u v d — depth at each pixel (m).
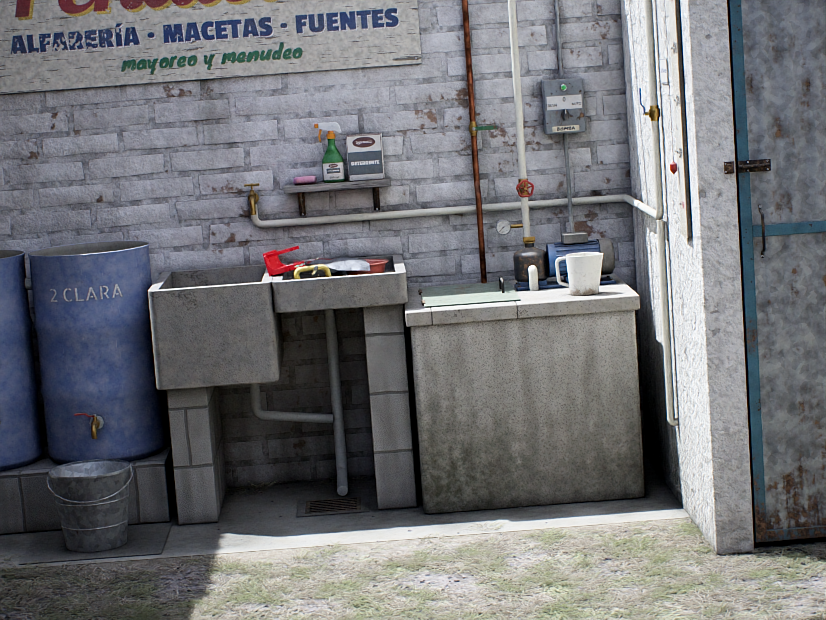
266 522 7.110
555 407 7.015
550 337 6.981
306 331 7.639
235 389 7.661
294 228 7.586
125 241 7.493
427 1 7.488
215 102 7.513
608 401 7.018
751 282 6.145
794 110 6.089
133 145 7.524
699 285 6.202
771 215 6.126
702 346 6.231
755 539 6.264
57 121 7.503
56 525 7.198
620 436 7.036
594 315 6.976
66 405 7.194
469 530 6.791
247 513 7.266
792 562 6.096
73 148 7.518
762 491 6.234
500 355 6.984
